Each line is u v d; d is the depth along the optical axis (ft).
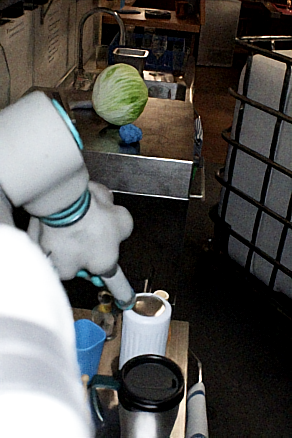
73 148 1.472
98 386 2.268
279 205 7.460
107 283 1.973
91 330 2.915
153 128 4.670
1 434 0.400
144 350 2.506
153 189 4.245
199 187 12.032
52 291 0.614
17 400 0.435
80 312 3.456
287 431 6.317
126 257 4.586
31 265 0.604
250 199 7.774
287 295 7.881
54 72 6.996
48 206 1.636
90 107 4.968
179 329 3.401
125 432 2.358
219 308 8.330
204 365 7.214
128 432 2.331
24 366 0.463
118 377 2.269
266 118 7.295
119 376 2.274
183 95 8.469
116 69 4.369
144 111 5.056
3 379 0.441
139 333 2.454
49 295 0.599
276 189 7.441
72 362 0.538
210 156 13.677
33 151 1.426
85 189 1.698
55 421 0.437
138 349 2.508
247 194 7.958
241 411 6.551
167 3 16.519
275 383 7.017
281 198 7.399
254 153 7.496
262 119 7.362
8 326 0.497
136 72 4.421
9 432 0.403
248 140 7.686
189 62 9.873
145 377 2.326
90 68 8.853
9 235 0.622
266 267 7.958
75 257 1.850
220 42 21.816
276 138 7.158
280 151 7.219
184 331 3.388
